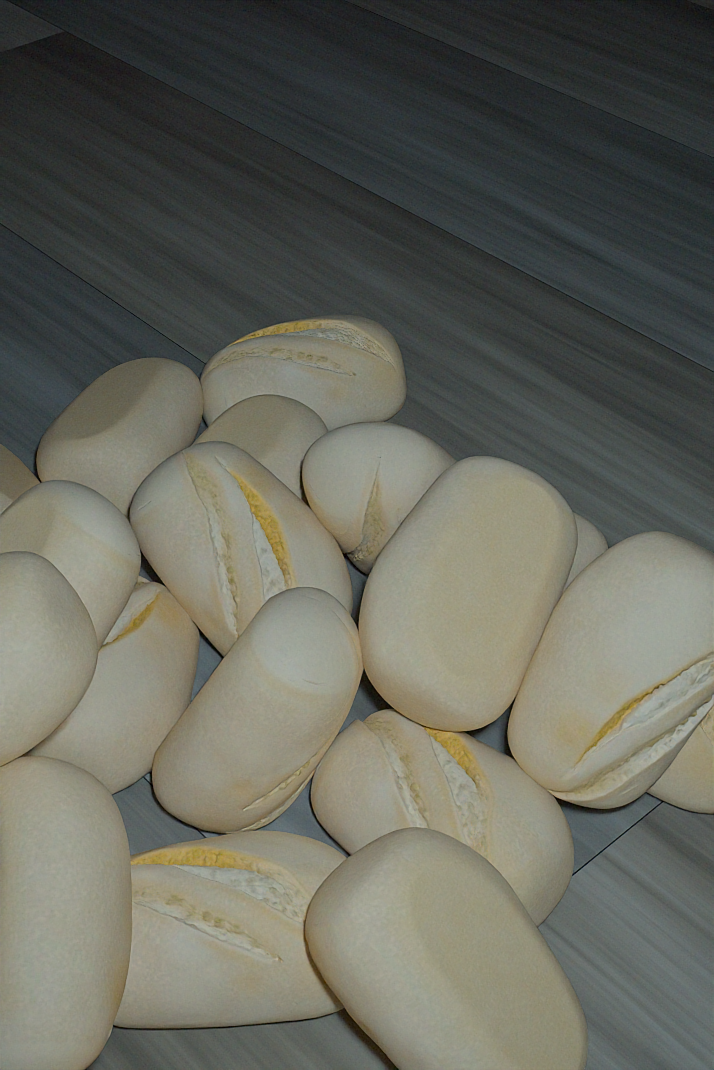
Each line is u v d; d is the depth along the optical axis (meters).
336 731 0.517
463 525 0.509
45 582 0.443
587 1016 0.486
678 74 1.017
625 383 0.749
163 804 0.525
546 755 0.493
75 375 0.760
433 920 0.426
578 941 0.507
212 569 0.563
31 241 0.860
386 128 0.962
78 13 1.107
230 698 0.491
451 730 0.511
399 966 0.418
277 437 0.634
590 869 0.529
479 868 0.446
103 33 1.079
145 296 0.815
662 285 0.817
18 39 1.073
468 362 0.764
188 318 0.798
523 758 0.502
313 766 0.518
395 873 0.427
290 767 0.506
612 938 0.508
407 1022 0.421
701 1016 0.486
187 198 0.896
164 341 0.782
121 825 0.453
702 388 0.745
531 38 1.064
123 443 0.630
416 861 0.431
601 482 0.691
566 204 0.885
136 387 0.666
